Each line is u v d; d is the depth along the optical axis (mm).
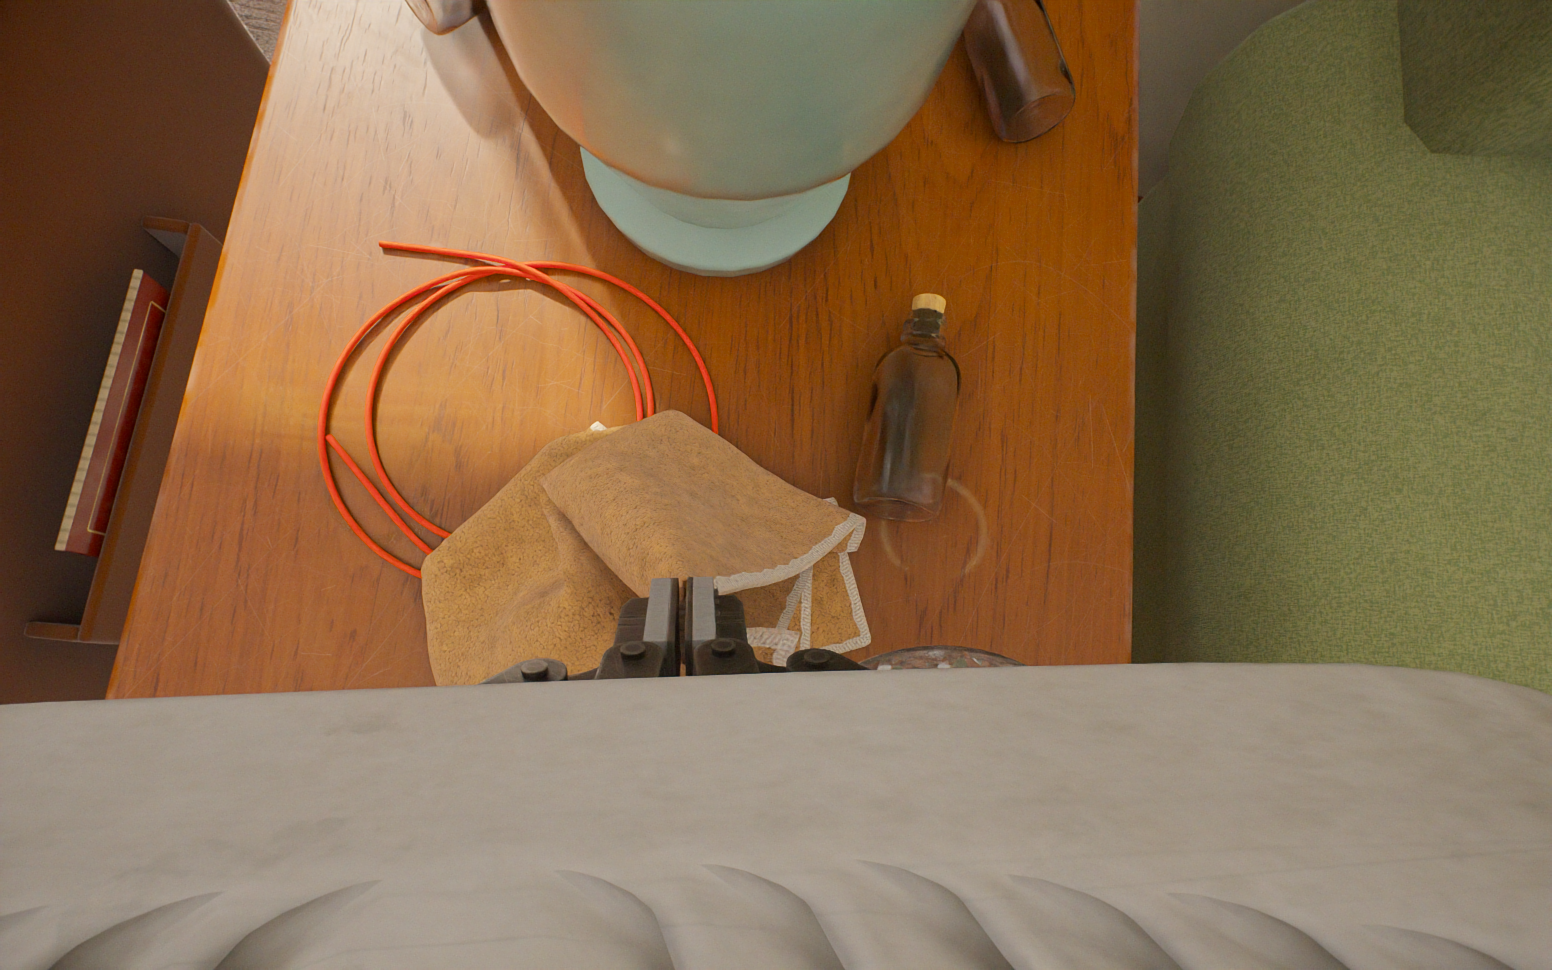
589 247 375
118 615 532
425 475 348
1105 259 400
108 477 518
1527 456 363
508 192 376
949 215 396
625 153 263
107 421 510
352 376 353
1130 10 430
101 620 517
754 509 320
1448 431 378
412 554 341
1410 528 376
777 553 291
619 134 253
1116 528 373
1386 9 431
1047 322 390
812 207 369
